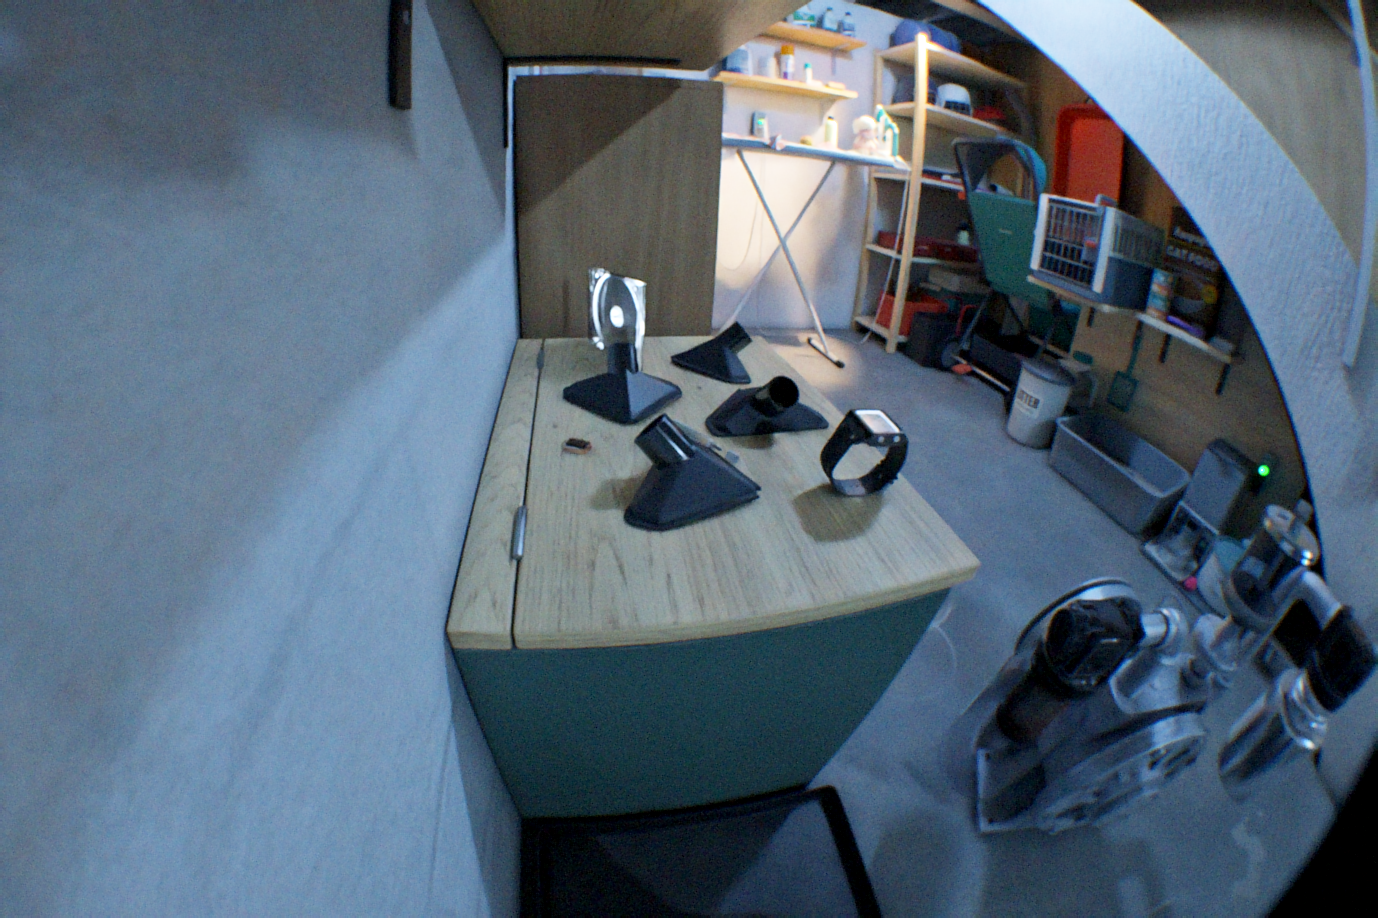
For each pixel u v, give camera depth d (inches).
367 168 7.48
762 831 16.87
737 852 15.93
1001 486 42.88
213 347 3.81
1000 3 39.70
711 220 31.75
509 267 28.32
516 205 31.78
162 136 2.75
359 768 5.31
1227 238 17.88
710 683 12.82
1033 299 56.85
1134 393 40.45
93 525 2.12
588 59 23.17
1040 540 34.02
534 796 16.39
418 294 10.84
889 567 12.67
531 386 24.97
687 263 32.83
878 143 68.04
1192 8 20.76
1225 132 15.06
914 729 20.91
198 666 2.90
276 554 4.64
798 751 16.35
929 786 17.04
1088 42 28.55
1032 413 48.60
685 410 22.61
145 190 2.68
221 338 3.94
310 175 5.56
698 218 31.65
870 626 12.54
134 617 2.32
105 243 2.32
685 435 16.75
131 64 2.14
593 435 20.48
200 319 3.60
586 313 33.75
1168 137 22.33
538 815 17.73
